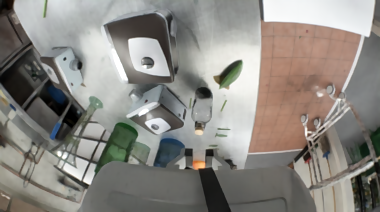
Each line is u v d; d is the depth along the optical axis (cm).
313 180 141.2
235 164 59.2
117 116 44.9
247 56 21.1
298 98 117.9
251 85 25.5
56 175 163.2
